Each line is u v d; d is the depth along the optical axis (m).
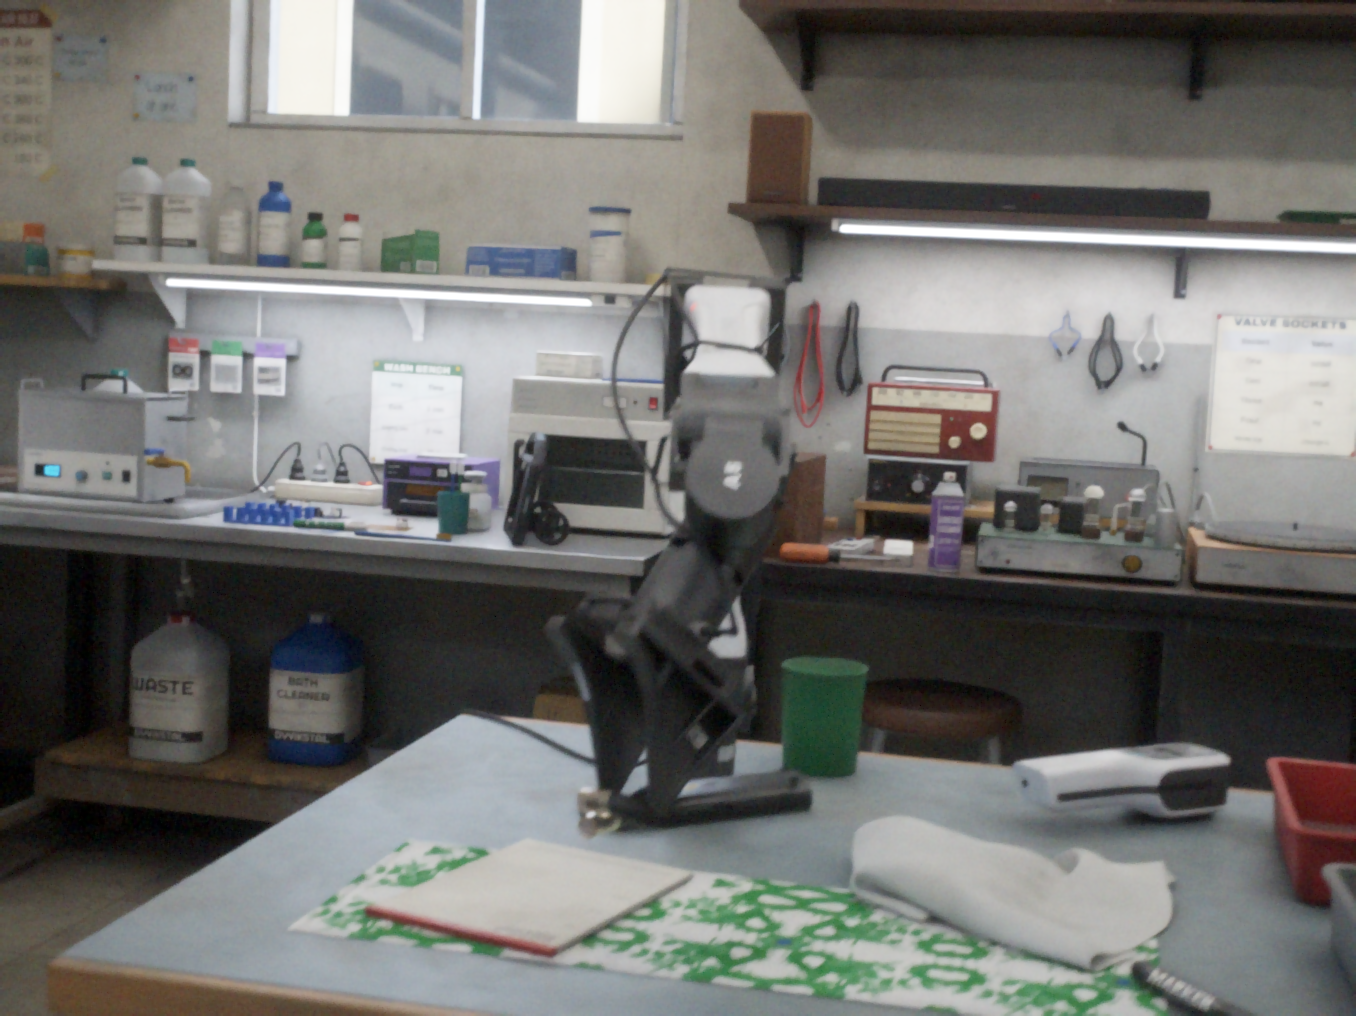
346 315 3.850
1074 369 3.542
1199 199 3.284
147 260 3.792
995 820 1.577
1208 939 1.283
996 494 3.111
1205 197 3.282
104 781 3.653
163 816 4.043
